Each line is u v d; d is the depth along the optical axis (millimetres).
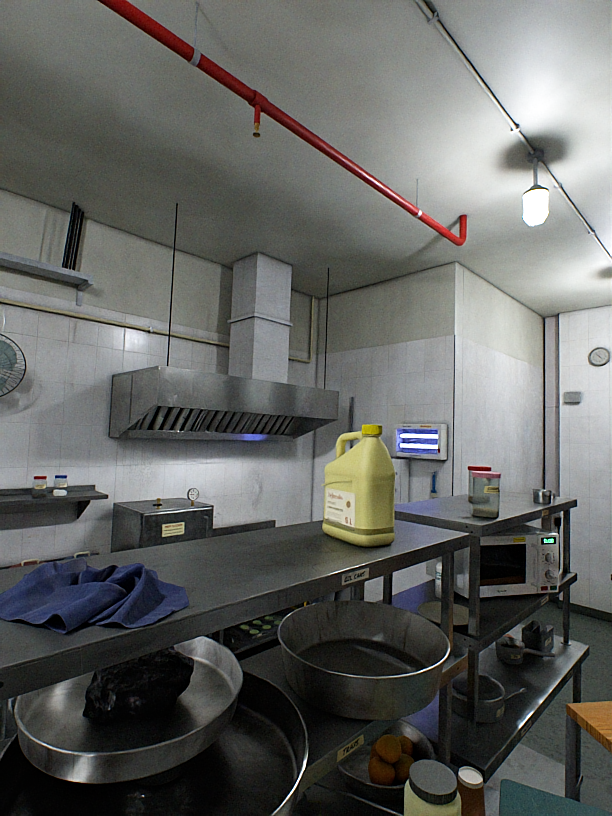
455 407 3775
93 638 583
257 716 989
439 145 2328
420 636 1290
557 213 2969
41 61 1866
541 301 4826
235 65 1862
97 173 2691
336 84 1946
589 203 2828
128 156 2513
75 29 1710
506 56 1767
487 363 4253
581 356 5029
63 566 791
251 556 1007
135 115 2180
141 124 2244
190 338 3824
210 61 1602
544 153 2357
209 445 3980
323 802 1212
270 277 3875
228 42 1751
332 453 4714
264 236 3485
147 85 1985
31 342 3007
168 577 840
